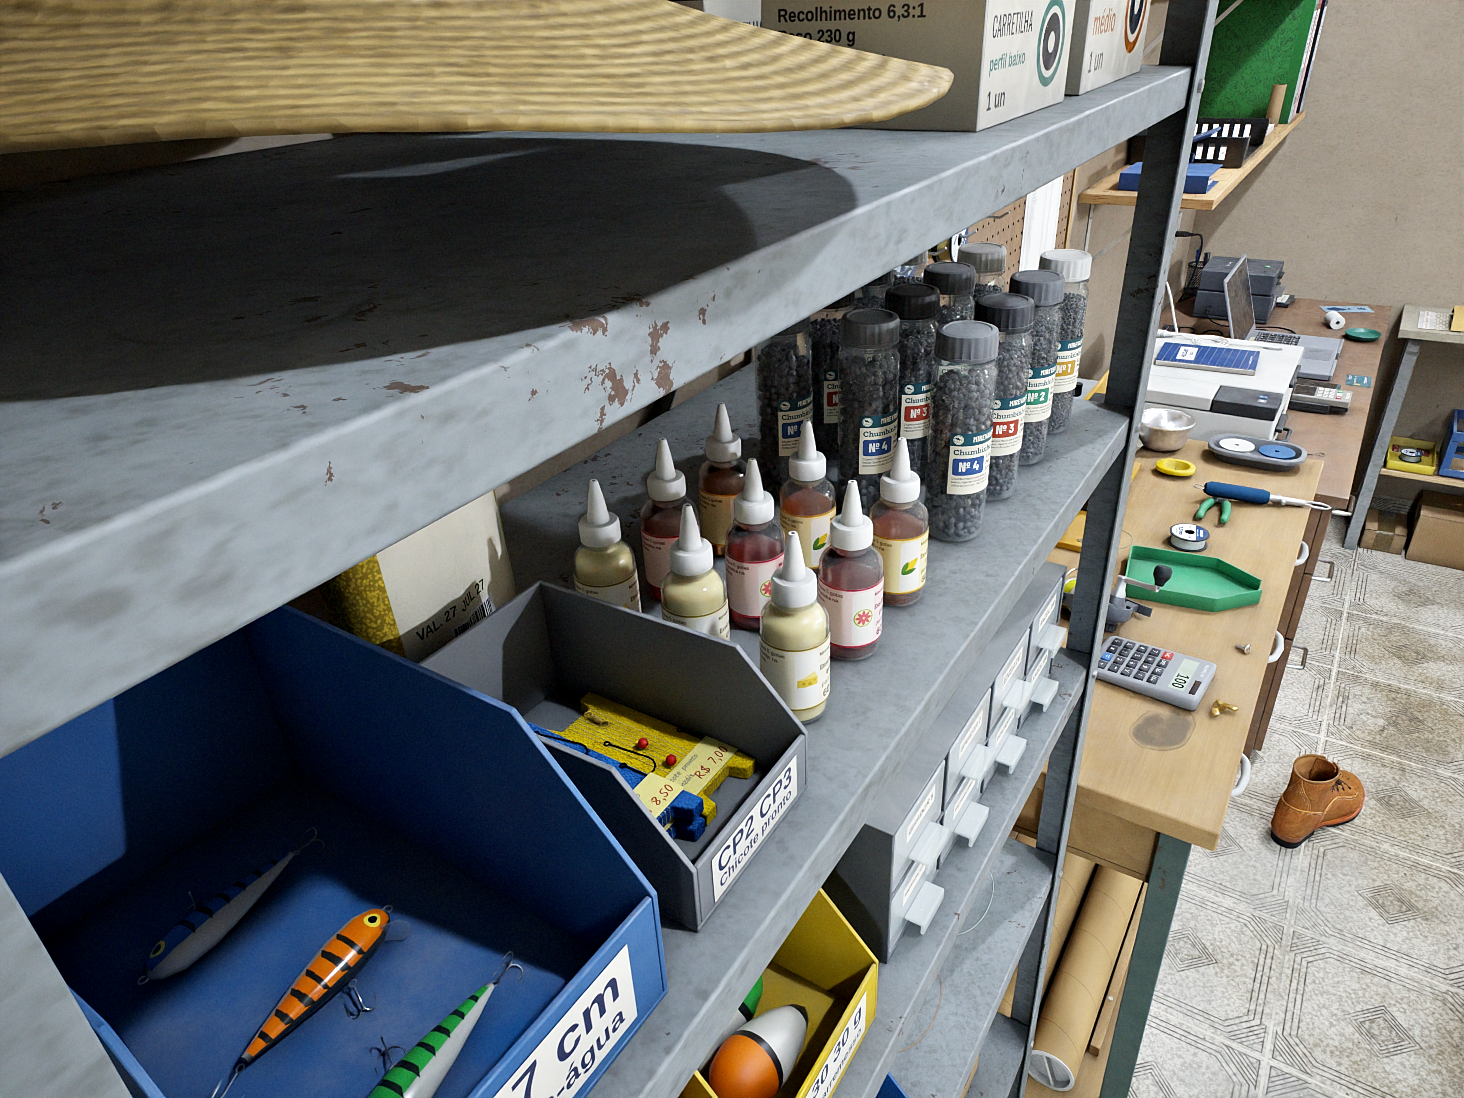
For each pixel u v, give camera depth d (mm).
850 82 266
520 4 265
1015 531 699
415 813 443
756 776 488
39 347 229
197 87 188
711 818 461
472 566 535
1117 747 1222
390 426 187
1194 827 1107
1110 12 614
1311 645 2798
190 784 458
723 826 460
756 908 421
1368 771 2357
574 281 263
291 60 207
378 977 397
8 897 144
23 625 141
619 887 368
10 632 140
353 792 473
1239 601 1471
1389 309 3038
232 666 461
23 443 177
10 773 392
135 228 354
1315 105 2989
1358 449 2186
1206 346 2301
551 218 341
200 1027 382
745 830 428
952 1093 933
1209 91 2780
